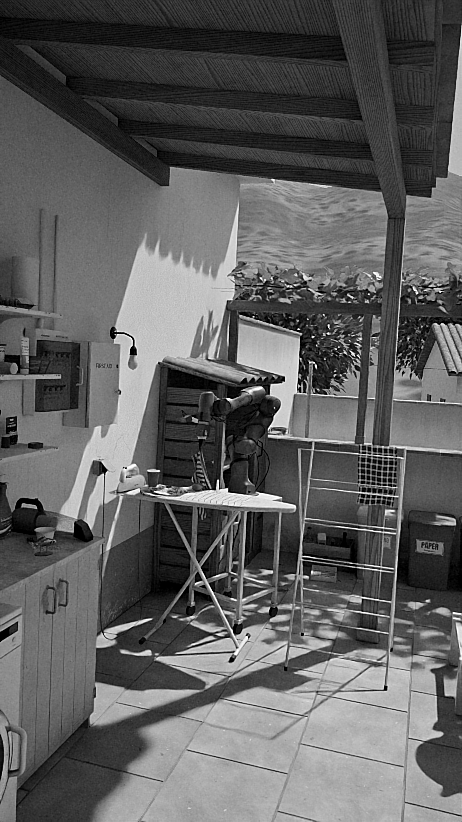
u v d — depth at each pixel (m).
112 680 3.276
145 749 2.718
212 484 4.362
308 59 2.238
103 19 2.418
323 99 2.756
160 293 4.345
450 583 5.050
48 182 3.025
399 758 2.748
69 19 2.475
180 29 2.361
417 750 2.811
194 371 4.313
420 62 2.129
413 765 2.704
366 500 3.746
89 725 2.863
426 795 2.518
